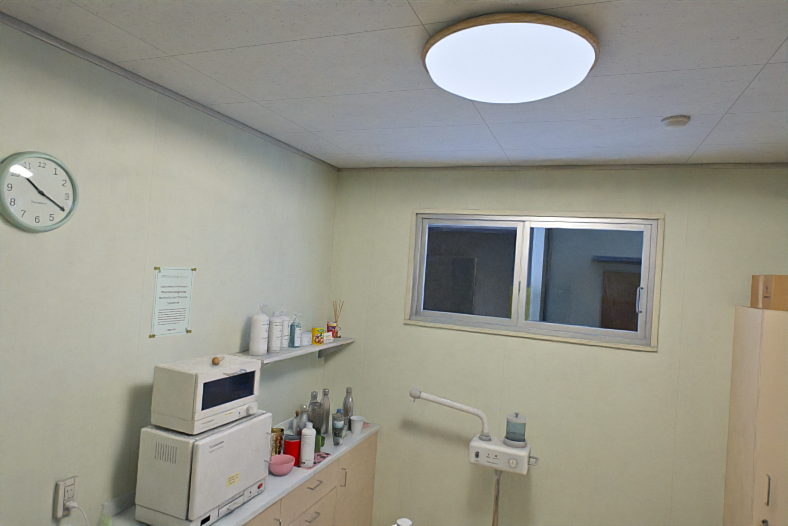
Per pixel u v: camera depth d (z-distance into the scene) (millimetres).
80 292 1737
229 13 1365
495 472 2667
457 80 1470
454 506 3027
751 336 2260
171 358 2138
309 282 3161
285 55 1617
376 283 3284
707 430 2561
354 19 1349
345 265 3375
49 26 1525
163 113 2024
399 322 3212
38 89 1568
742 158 2464
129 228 1906
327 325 3195
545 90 1494
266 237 2715
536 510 2851
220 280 2395
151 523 1824
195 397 1806
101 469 1854
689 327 2611
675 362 2628
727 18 1216
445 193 3136
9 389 1539
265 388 2787
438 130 2348
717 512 2529
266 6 1313
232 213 2447
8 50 1482
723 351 2550
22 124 1530
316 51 1570
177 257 2136
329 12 1321
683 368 2613
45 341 1634
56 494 1689
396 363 3207
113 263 1851
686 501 2581
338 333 3264
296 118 2315
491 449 2608
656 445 2643
